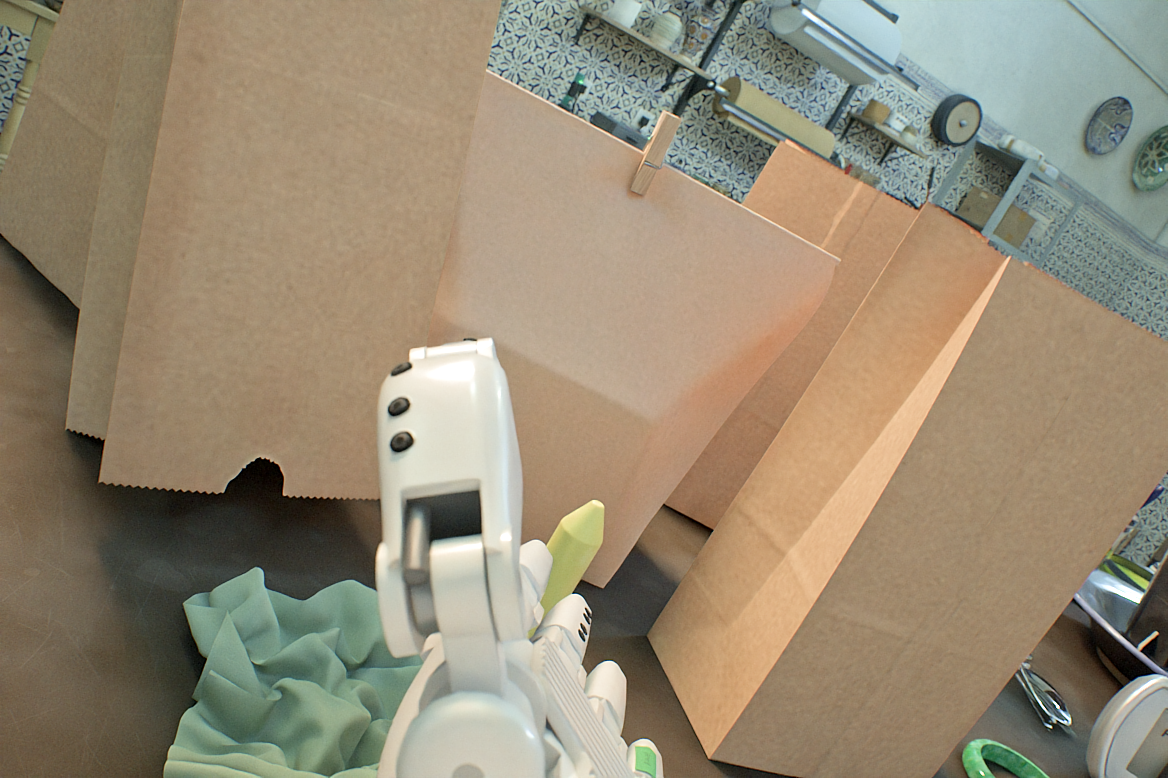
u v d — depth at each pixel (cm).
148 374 36.1
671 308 50.2
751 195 63.7
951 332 42.4
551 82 412.7
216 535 39.9
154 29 39.5
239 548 39.9
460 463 13.5
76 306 51.1
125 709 29.6
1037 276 38.3
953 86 493.8
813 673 42.2
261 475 45.7
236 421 38.3
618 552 51.9
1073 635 88.3
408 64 40.1
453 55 41.3
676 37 407.3
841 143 483.5
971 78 495.7
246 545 40.3
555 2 396.9
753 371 52.6
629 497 50.6
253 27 35.9
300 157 38.0
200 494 41.8
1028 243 567.7
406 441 13.7
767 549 45.4
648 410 49.3
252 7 35.8
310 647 33.6
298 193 38.2
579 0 400.2
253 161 36.9
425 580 12.5
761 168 472.9
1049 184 490.4
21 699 27.9
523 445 49.1
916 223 43.6
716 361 50.6
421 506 13.3
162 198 35.3
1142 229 603.0
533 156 49.0
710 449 66.1
